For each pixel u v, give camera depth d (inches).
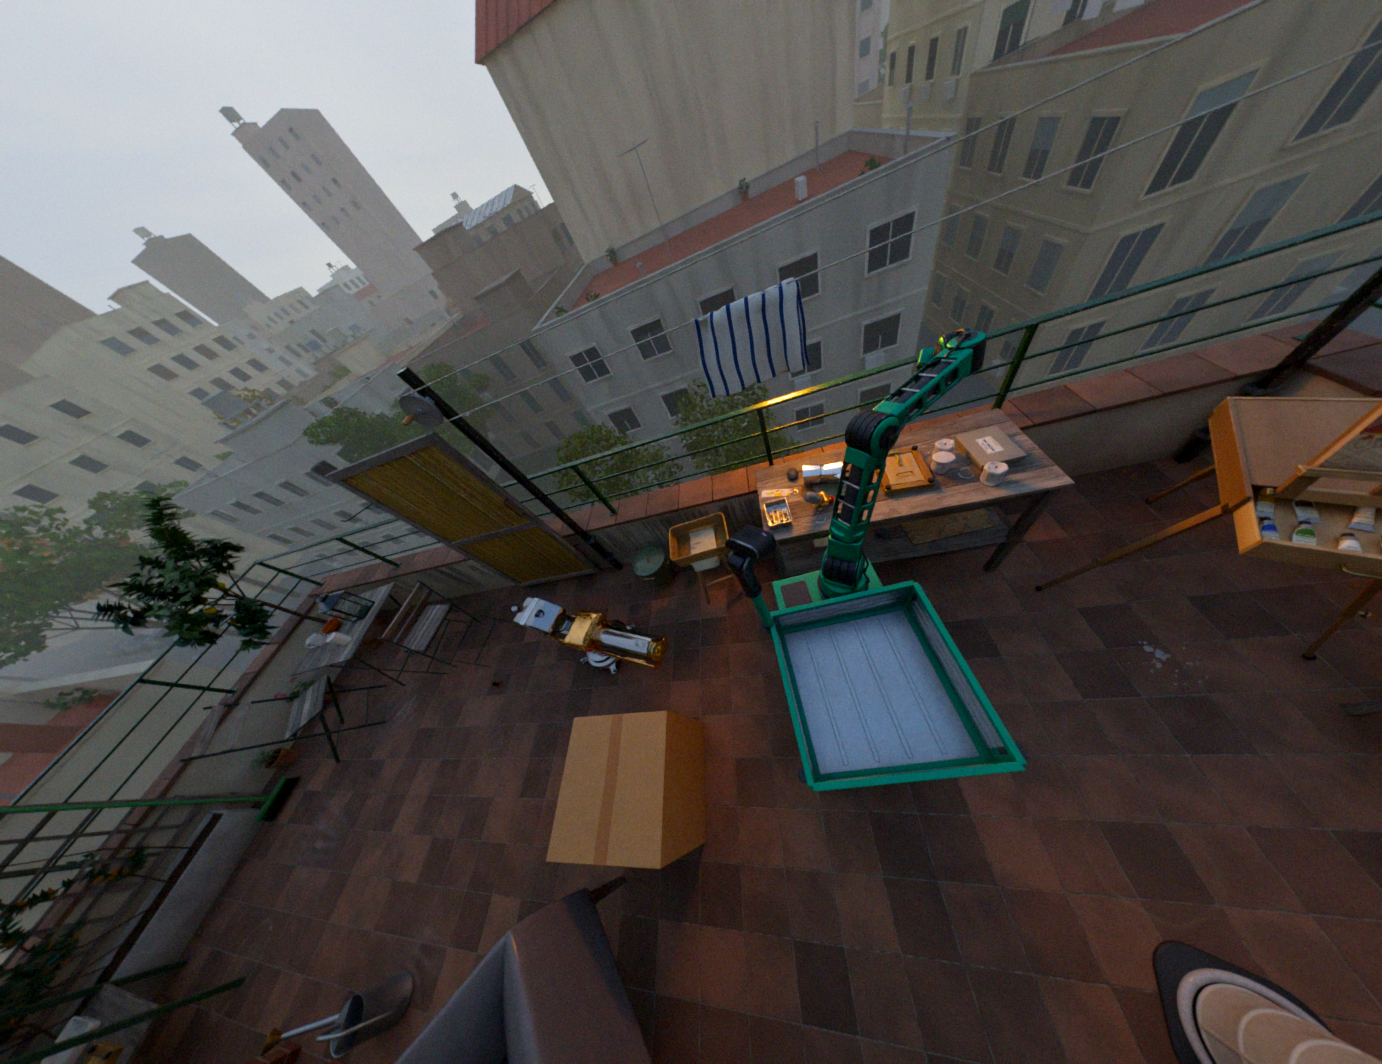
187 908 83.70
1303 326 56.36
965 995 42.14
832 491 61.26
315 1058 61.01
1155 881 42.24
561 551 94.75
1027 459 51.75
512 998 36.28
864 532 37.87
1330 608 50.60
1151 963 39.21
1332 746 43.55
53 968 72.23
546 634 88.22
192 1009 73.52
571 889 62.64
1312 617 50.70
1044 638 60.29
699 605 89.59
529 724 86.19
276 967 72.67
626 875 61.02
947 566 73.43
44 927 74.92
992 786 51.85
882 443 31.13
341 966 68.37
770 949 49.91
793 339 44.28
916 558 76.84
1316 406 41.07
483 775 82.29
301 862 85.52
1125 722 50.99
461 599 128.08
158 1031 73.26
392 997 59.37
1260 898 39.24
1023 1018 39.94
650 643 70.29
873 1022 43.28
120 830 82.76
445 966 62.37
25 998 69.19
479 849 72.45
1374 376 48.47
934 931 45.80
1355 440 31.53
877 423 30.28
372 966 66.47
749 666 75.53
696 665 79.99
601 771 54.38
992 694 58.24
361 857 80.71
